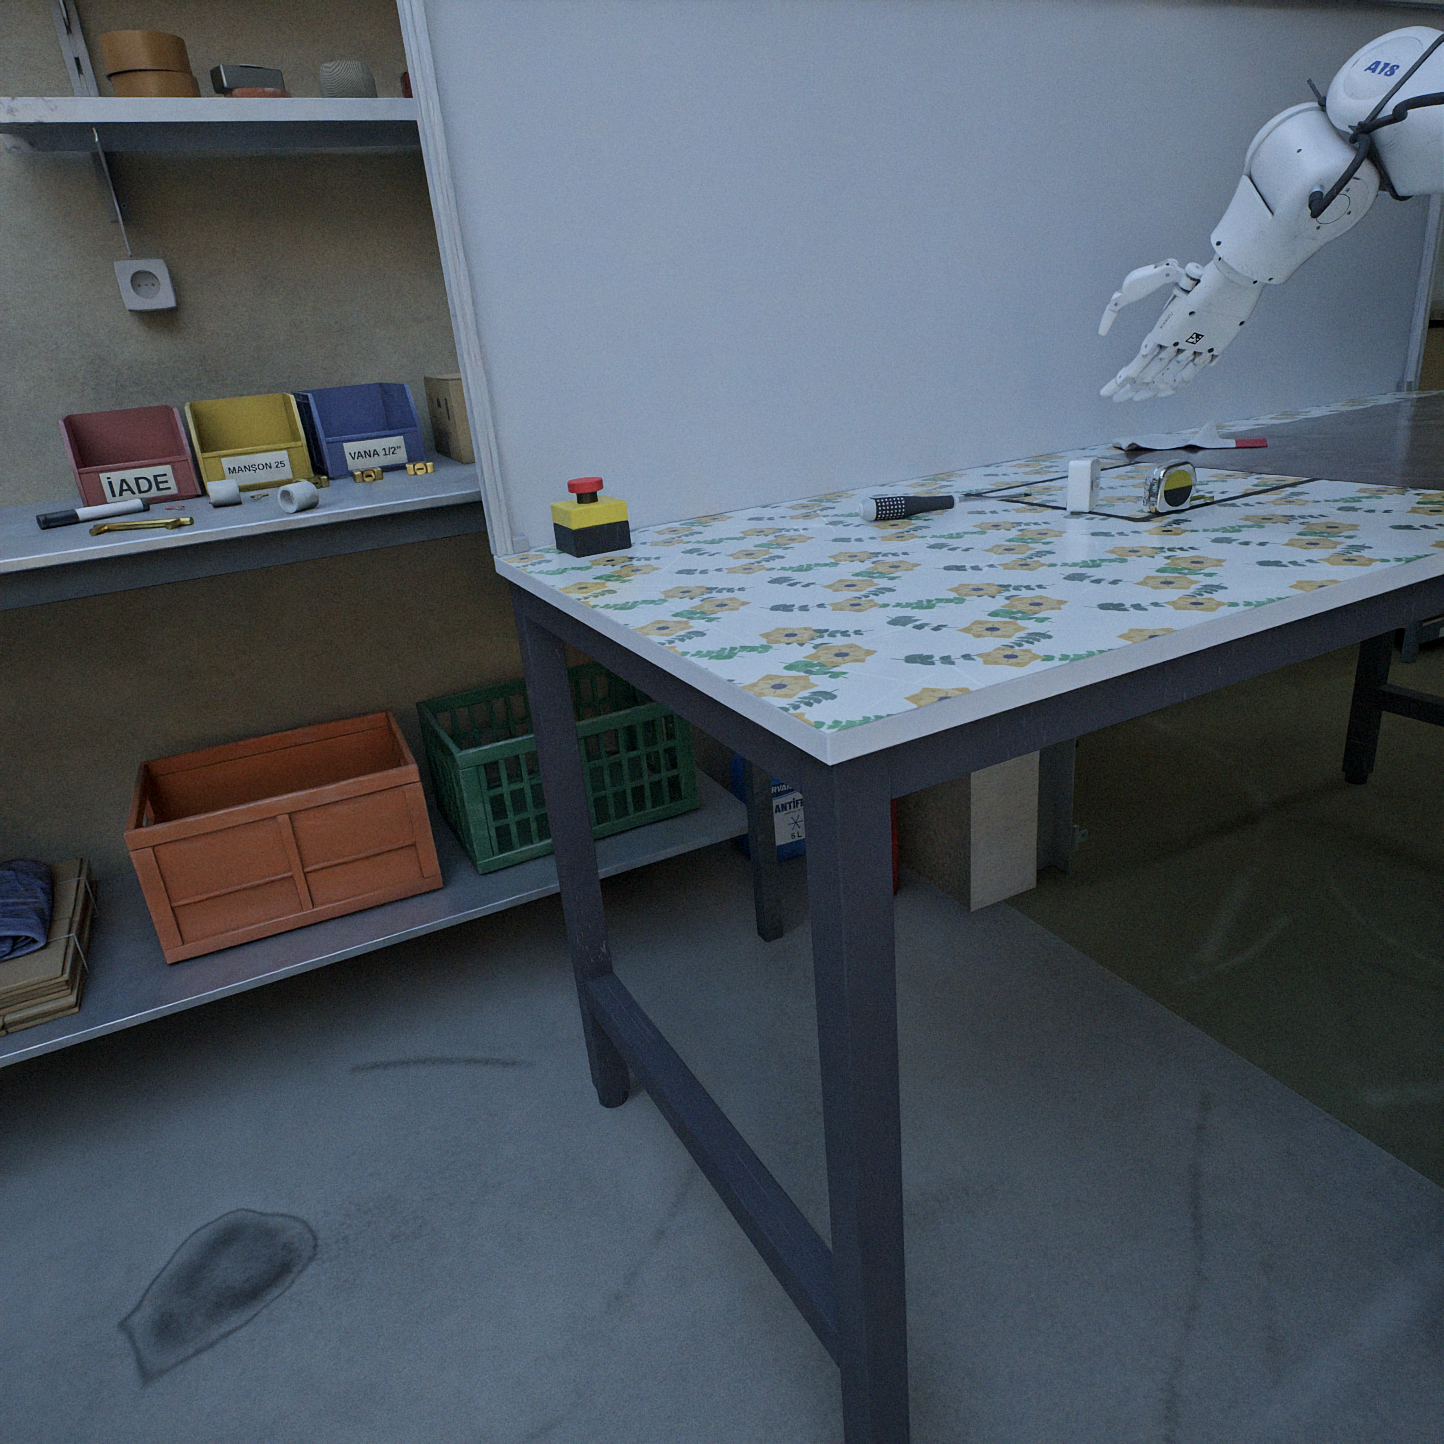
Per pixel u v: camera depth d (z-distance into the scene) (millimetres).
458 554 1953
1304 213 848
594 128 1130
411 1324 1175
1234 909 1800
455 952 1880
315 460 1680
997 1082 1455
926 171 1338
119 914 1665
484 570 1984
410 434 1613
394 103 1479
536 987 1758
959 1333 1109
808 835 697
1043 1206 1253
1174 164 1530
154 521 1258
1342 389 1863
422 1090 1540
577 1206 1312
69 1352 1178
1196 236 1591
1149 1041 1507
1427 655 2855
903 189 1330
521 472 1201
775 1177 1329
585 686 2151
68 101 1317
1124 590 853
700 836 1747
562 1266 1230
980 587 899
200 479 1724
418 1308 1193
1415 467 1232
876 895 692
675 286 1224
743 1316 1149
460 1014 1706
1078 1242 1201
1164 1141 1331
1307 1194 1237
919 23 1275
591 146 1134
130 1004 1427
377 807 1570
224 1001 1797
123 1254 1302
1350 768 2188
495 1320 1170
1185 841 2029
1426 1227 1181
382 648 1941
